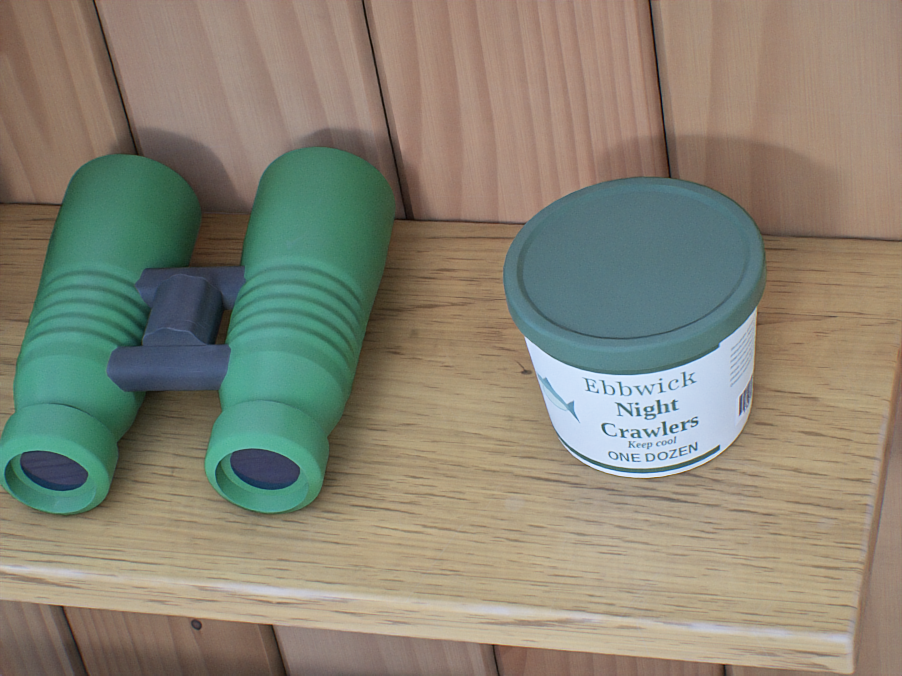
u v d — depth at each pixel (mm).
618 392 857
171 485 924
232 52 984
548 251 882
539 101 964
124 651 1263
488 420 924
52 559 905
